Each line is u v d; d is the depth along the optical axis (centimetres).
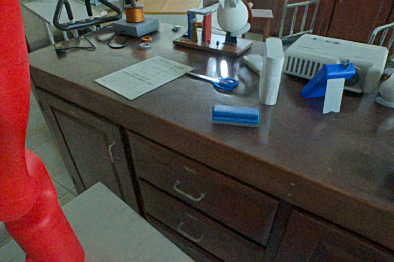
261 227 73.5
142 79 91.5
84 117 100.8
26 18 350.9
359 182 53.8
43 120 230.6
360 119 71.6
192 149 75.1
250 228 76.7
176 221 102.3
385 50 86.6
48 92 111.1
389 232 52.5
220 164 71.5
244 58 101.5
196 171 77.1
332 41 93.3
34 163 44.5
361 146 62.7
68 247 54.5
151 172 93.0
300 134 66.6
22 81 32.4
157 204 103.9
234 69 97.9
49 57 109.9
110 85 88.3
